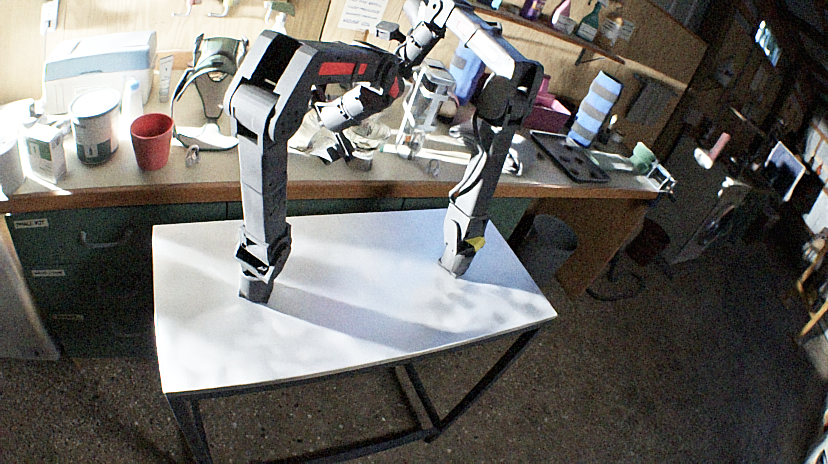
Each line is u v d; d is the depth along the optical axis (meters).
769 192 3.190
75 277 0.820
